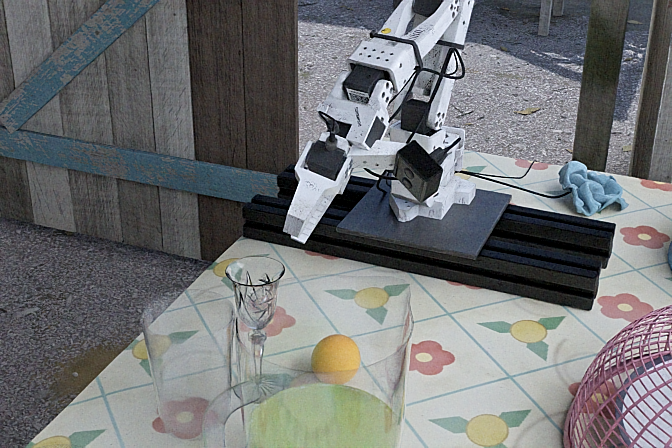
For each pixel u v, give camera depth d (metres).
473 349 0.997
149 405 0.914
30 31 2.554
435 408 0.914
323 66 4.122
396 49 0.970
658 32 2.825
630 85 3.961
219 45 2.368
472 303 1.072
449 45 1.039
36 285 2.590
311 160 0.926
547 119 3.636
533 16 4.791
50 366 2.282
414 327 1.031
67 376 2.247
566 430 0.877
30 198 2.805
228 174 2.494
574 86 3.941
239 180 2.490
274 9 2.274
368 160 0.953
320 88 3.894
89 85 2.559
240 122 2.439
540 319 1.047
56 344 2.359
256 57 2.345
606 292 1.096
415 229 1.118
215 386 0.939
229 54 2.368
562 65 4.165
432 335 1.018
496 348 0.999
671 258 1.145
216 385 0.941
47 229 2.858
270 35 2.306
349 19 4.714
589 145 2.885
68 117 2.628
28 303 2.514
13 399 2.175
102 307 2.501
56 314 2.471
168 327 1.028
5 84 2.659
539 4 4.976
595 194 1.270
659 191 1.320
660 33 2.824
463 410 0.912
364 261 1.142
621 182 1.342
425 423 0.896
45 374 2.255
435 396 0.930
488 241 1.108
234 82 2.396
